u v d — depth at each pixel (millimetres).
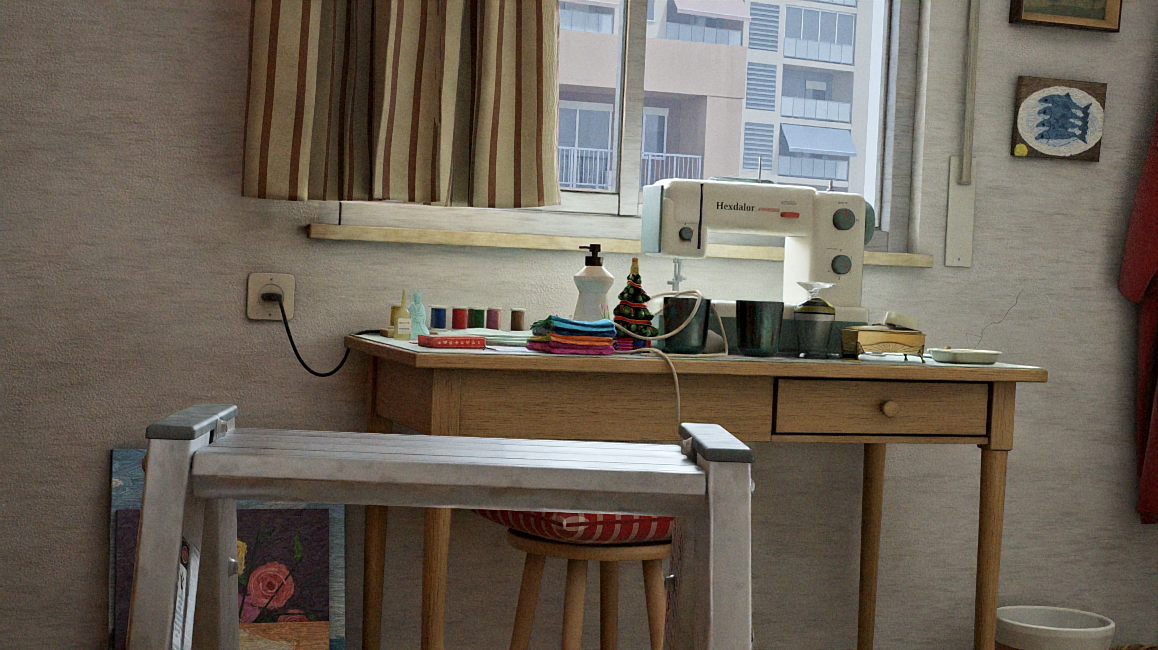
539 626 3291
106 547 3025
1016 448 3613
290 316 3102
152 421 3041
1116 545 3705
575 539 2781
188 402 3060
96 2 2979
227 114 3059
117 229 3007
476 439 1417
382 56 3046
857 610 3510
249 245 3082
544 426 2749
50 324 2978
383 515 3099
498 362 2672
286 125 2941
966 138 3519
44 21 2953
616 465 1276
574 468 1247
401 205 3210
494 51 3061
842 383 2914
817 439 2906
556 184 3095
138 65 3006
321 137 3011
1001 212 3576
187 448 1227
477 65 3081
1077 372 3653
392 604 3196
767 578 3441
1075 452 3661
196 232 3051
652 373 2804
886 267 3496
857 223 3060
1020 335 3604
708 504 1239
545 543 2858
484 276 3224
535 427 2744
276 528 3058
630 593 3348
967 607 3593
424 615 2706
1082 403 3661
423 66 3009
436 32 2999
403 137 2993
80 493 3007
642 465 1284
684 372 2774
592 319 2911
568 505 1262
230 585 1445
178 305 3046
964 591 3589
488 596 3255
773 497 3437
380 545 3099
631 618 3351
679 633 1418
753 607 3434
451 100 3063
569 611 2864
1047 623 3529
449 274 3203
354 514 3165
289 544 3061
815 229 3040
